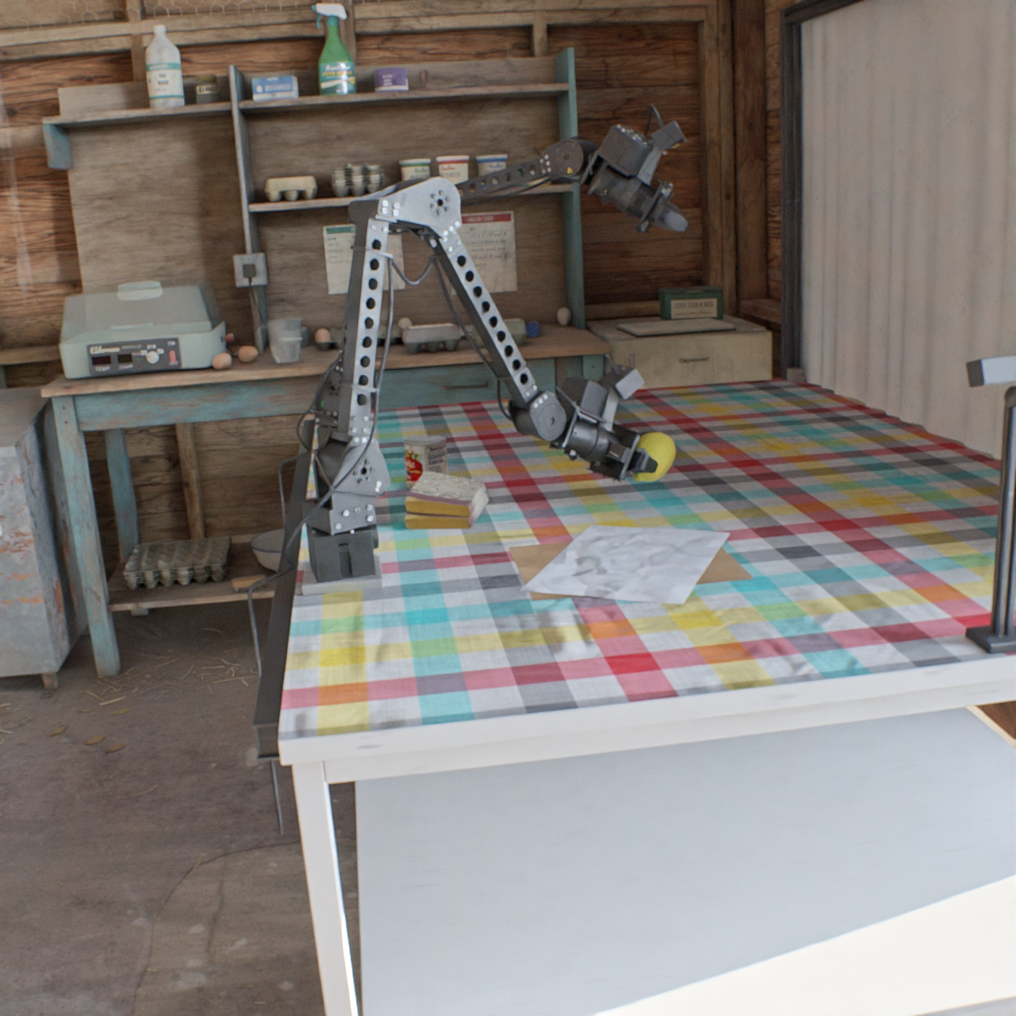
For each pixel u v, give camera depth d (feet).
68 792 8.525
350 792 8.352
